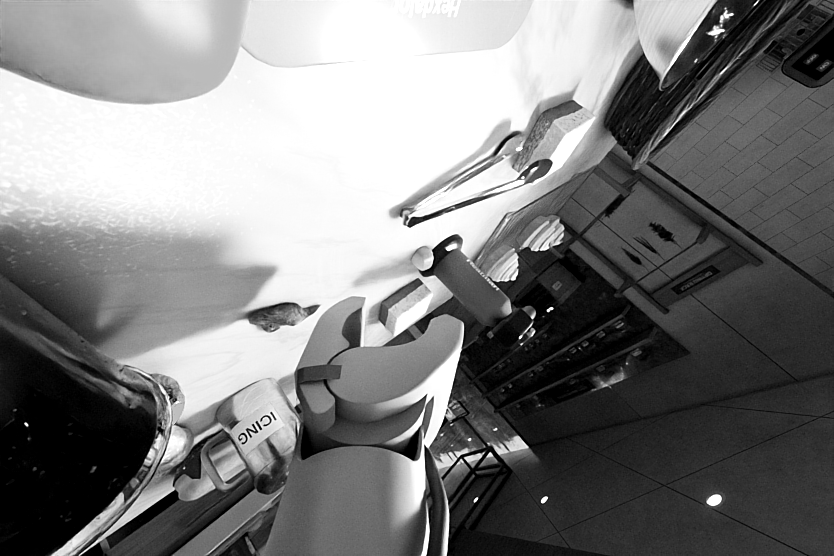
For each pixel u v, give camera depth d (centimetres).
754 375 216.4
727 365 225.3
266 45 10.2
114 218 12.7
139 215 13.2
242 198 16.0
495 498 387.9
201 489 35.8
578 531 236.4
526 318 43.3
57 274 12.8
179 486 35.8
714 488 183.3
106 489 11.9
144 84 5.6
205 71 6.1
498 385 410.0
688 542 168.9
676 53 23.8
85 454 10.9
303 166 17.2
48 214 11.1
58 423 9.8
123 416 12.5
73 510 11.0
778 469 165.2
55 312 13.9
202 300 19.6
